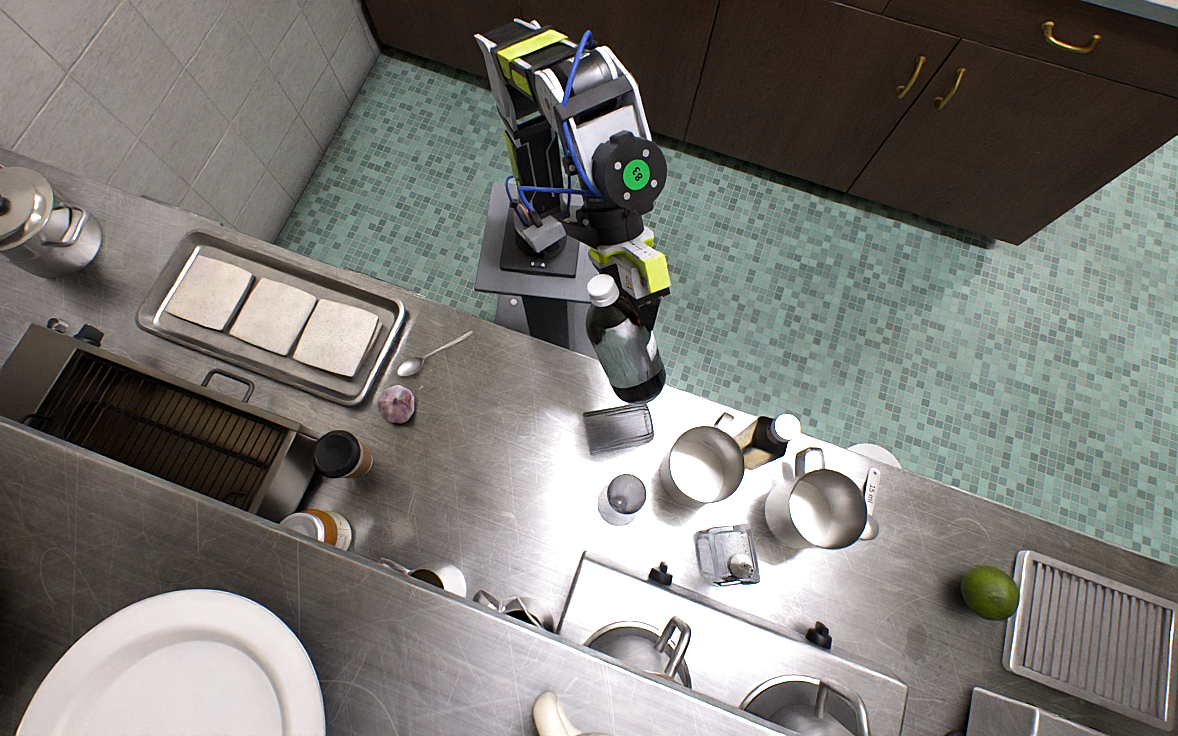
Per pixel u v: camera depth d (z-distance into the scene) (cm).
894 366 193.0
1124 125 147.1
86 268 107.1
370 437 99.4
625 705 37.8
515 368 103.0
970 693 89.9
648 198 58.1
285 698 36.0
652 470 98.4
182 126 154.1
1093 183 165.0
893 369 192.7
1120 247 205.9
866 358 193.6
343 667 38.2
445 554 94.4
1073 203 173.3
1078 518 180.4
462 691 37.9
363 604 39.3
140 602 37.3
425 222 205.3
